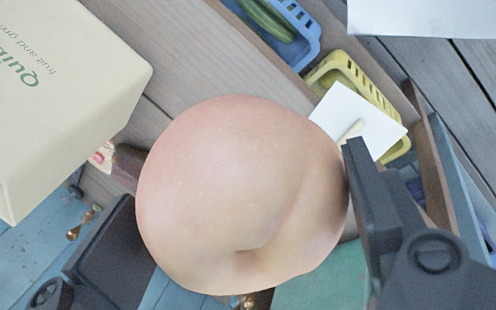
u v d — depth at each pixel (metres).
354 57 0.672
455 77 0.859
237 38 0.249
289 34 0.657
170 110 0.333
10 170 0.167
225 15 0.247
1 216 0.238
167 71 0.298
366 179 0.063
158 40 0.277
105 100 0.243
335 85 0.243
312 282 0.351
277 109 0.089
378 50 0.908
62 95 0.217
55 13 0.249
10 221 0.241
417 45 0.846
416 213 0.059
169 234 0.073
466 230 0.564
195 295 0.811
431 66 0.869
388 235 0.050
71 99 0.221
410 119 0.716
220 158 0.072
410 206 0.061
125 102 0.297
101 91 0.243
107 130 0.313
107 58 0.266
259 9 0.635
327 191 0.080
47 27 0.236
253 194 0.070
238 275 0.089
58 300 0.066
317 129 0.094
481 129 0.928
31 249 0.601
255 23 0.699
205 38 0.259
